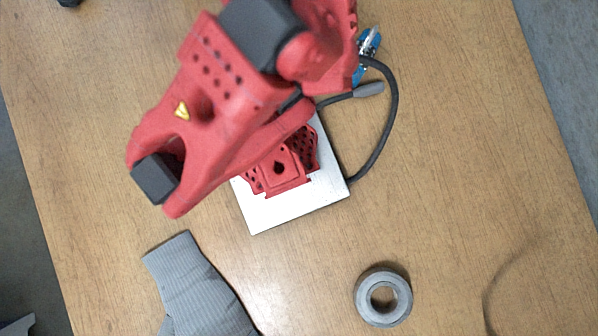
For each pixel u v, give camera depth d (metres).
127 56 0.358
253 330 0.339
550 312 0.344
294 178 0.263
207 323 0.326
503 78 0.355
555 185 0.350
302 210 0.333
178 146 0.209
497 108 0.354
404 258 0.347
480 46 0.357
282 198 0.333
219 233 0.349
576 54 0.317
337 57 0.146
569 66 0.328
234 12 0.118
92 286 0.347
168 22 0.360
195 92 0.147
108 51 0.358
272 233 0.349
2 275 1.200
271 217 0.332
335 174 0.334
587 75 0.313
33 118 0.355
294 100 0.213
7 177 1.215
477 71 0.356
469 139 0.353
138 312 0.346
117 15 0.360
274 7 0.111
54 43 0.359
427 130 0.353
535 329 0.344
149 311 0.346
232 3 0.117
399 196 0.350
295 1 0.141
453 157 0.352
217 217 0.350
